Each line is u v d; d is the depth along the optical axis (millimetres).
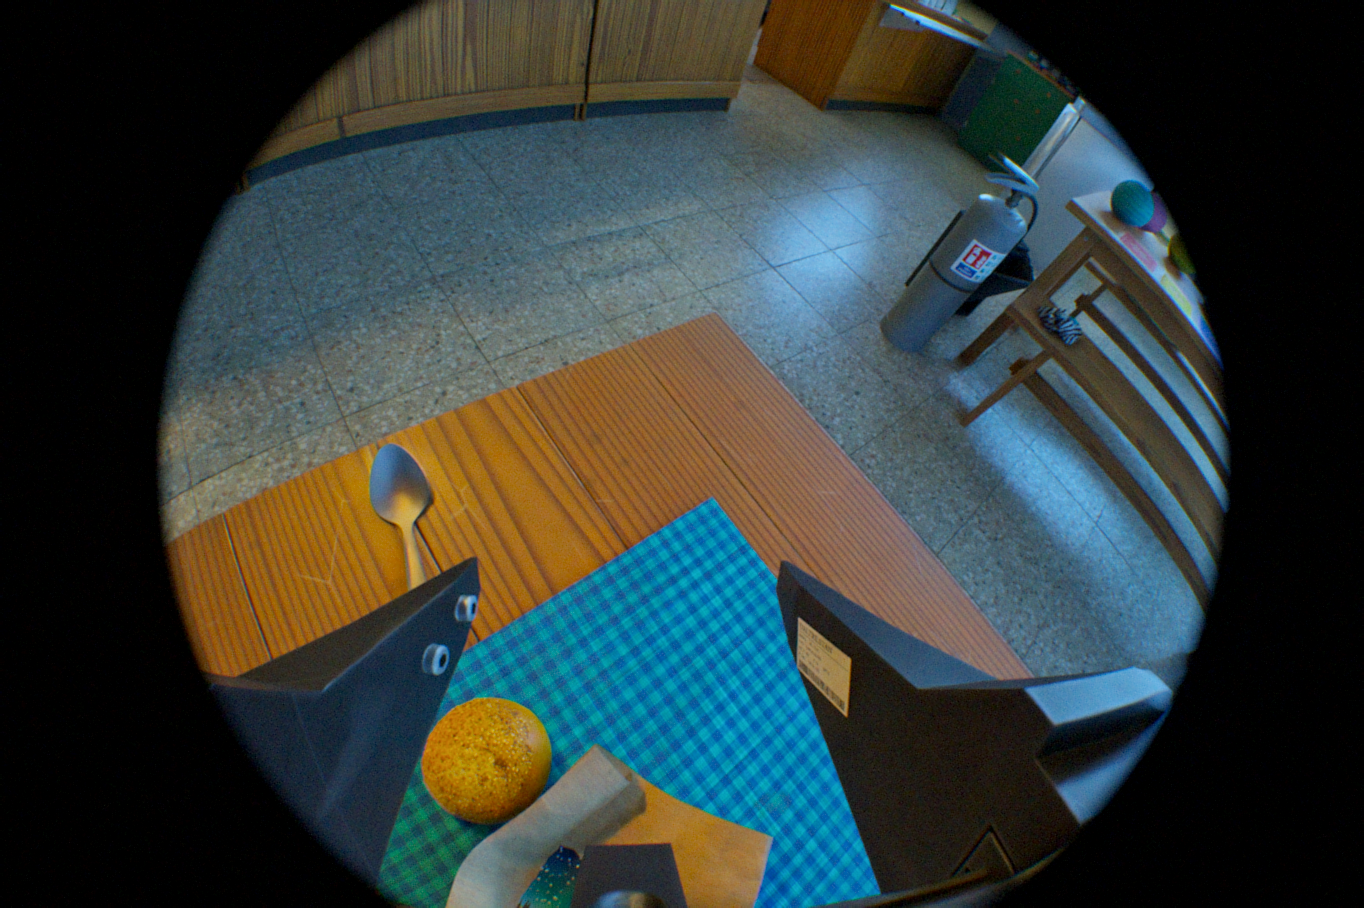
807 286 1889
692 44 2097
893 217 2464
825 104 3039
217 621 262
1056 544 1546
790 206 2199
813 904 273
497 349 1332
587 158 1966
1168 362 2779
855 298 1940
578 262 1606
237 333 1129
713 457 436
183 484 904
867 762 84
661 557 371
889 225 2395
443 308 1357
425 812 249
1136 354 1980
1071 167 2255
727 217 1997
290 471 1005
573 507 376
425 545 331
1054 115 2920
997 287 1850
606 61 1931
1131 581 1570
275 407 1067
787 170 2403
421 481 345
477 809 236
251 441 1008
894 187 2697
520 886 238
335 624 288
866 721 85
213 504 912
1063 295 2661
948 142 3612
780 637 364
